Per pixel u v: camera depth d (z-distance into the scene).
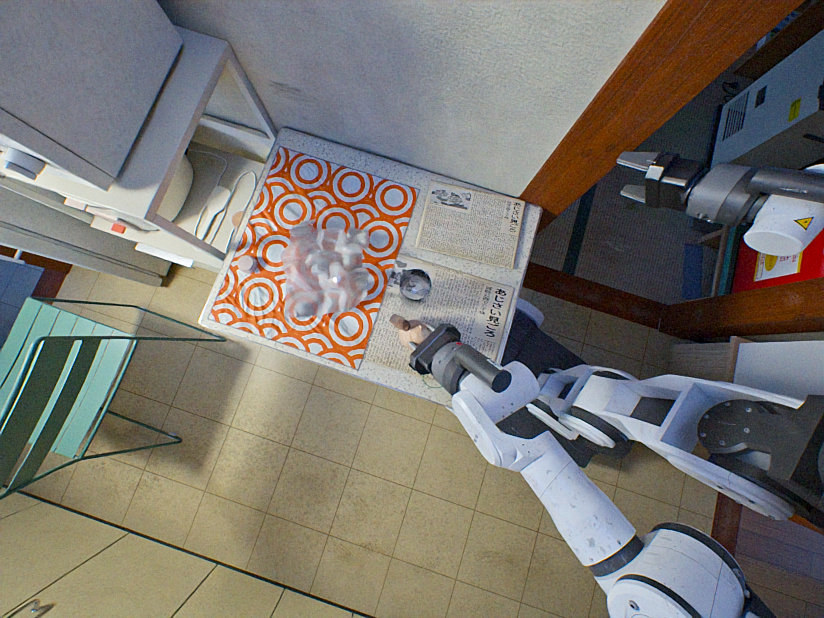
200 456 1.389
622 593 0.276
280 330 0.773
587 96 0.513
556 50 0.462
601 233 1.560
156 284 1.426
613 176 1.604
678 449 0.529
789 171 0.417
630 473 1.402
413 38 0.512
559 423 1.102
